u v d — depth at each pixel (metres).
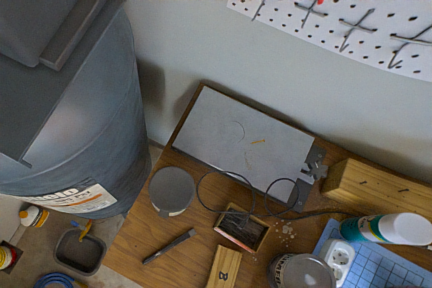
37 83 0.387
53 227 1.688
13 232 1.582
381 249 0.786
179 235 0.797
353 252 0.746
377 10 0.472
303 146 0.813
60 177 0.605
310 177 0.794
